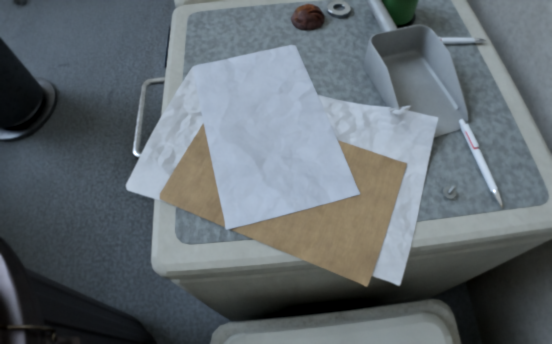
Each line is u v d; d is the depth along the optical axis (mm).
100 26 1606
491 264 608
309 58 596
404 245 439
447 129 516
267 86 566
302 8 621
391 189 473
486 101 542
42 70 1486
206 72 585
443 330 530
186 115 546
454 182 477
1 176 1231
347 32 624
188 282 486
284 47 608
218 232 457
